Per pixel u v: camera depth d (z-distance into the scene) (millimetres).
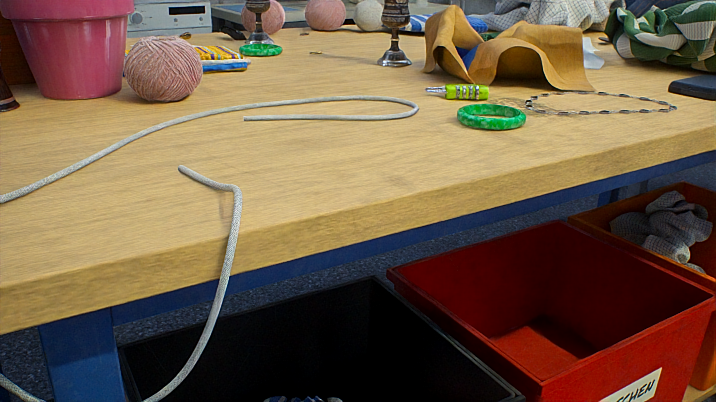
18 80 759
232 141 555
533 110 674
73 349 402
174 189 445
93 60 677
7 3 634
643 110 680
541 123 630
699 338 1170
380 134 583
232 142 552
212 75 831
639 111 680
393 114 632
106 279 346
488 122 596
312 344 1170
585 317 1429
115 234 375
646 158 590
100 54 679
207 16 2519
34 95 711
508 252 1392
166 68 657
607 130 611
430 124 619
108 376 422
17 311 325
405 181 468
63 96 686
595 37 1270
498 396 914
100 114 636
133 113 641
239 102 691
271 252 399
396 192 447
